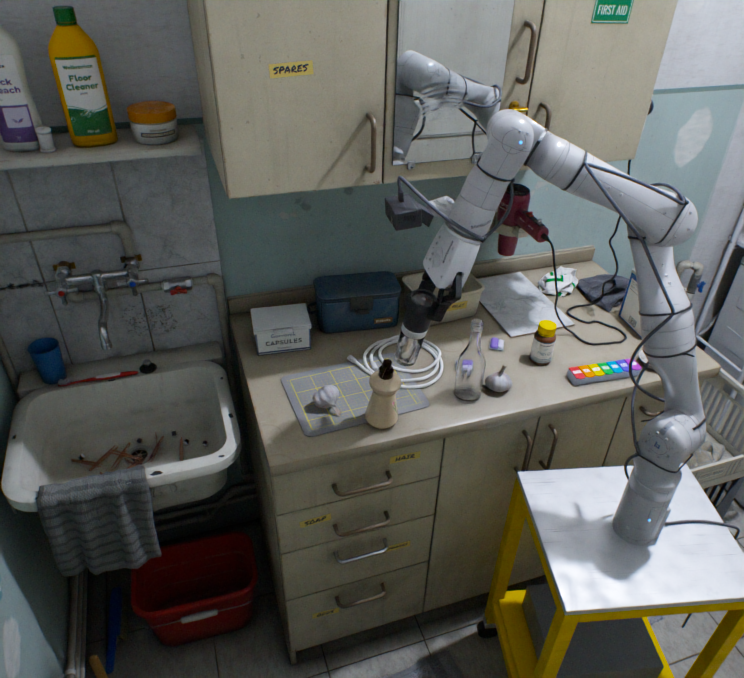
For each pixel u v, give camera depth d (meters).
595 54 1.239
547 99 1.261
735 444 2.204
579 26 1.195
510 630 1.735
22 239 1.417
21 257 1.461
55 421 1.604
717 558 1.357
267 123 1.108
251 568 1.860
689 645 1.954
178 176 1.472
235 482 2.129
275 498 1.384
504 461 1.586
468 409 1.456
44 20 1.226
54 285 1.525
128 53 1.304
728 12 1.712
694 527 1.421
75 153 1.255
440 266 1.133
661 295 1.144
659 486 1.262
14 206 1.393
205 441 1.668
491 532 1.760
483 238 1.105
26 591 1.463
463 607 2.027
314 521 1.474
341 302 1.615
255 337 1.555
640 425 1.695
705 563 1.346
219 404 1.564
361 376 1.532
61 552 1.391
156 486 1.429
